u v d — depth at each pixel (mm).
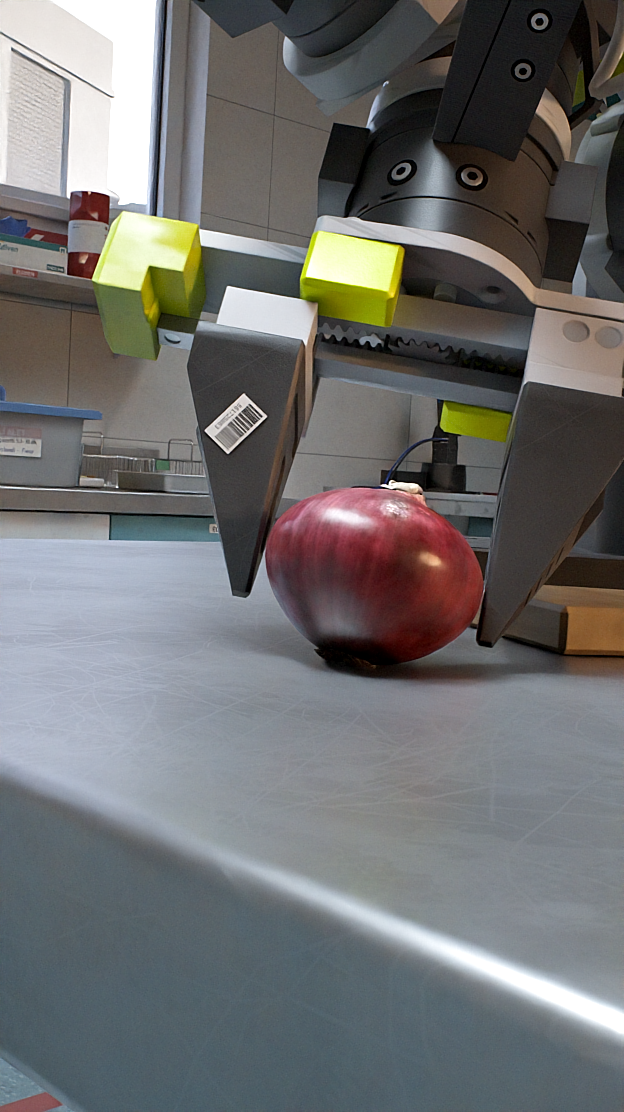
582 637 321
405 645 273
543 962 110
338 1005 121
